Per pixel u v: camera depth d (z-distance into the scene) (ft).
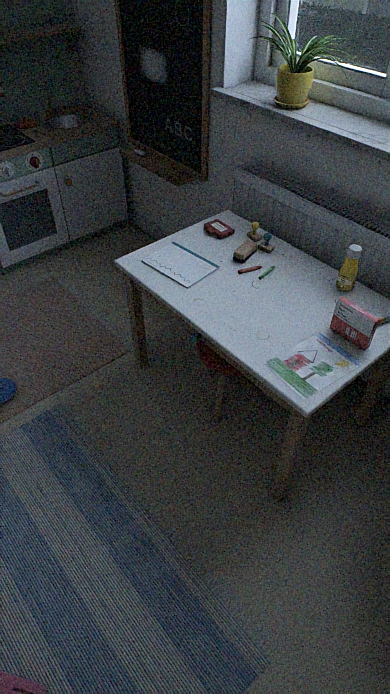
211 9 5.104
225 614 4.025
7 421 5.489
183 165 6.673
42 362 6.144
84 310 6.886
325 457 5.141
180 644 3.868
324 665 3.777
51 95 7.069
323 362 3.919
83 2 6.805
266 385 3.806
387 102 4.608
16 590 4.164
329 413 5.567
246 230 5.407
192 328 4.546
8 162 6.530
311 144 4.930
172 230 7.810
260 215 5.626
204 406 5.643
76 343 6.395
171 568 4.297
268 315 4.346
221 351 4.318
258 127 5.375
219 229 5.319
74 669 3.745
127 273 4.871
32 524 4.591
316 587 4.194
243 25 5.195
